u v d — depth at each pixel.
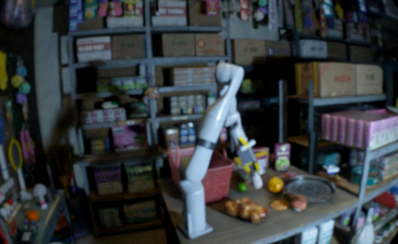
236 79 0.928
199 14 2.374
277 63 2.728
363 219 1.216
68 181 2.424
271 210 1.115
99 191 2.335
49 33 2.262
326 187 1.221
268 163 1.742
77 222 2.283
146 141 2.530
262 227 0.981
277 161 1.585
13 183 1.465
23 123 1.810
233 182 1.487
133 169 2.421
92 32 2.076
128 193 2.418
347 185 1.270
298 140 1.731
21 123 1.869
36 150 2.179
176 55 2.356
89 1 1.868
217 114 0.922
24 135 1.888
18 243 0.964
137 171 2.421
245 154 1.241
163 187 1.467
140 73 2.618
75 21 1.855
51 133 2.414
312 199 1.115
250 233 0.947
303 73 1.666
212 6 2.186
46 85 2.334
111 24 2.144
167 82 2.715
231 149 2.640
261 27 2.960
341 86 1.565
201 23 2.395
